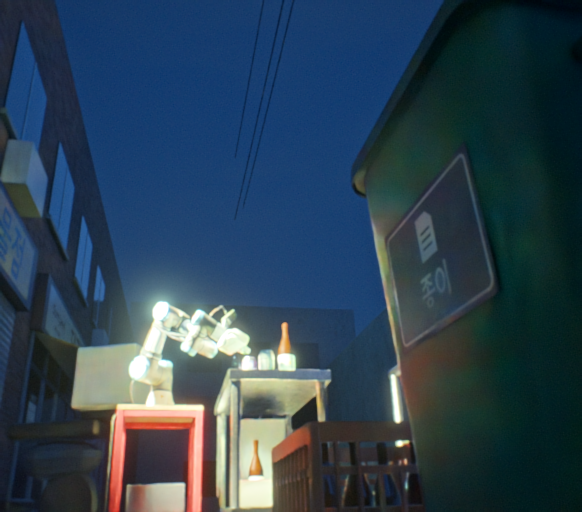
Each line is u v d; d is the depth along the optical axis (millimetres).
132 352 3778
